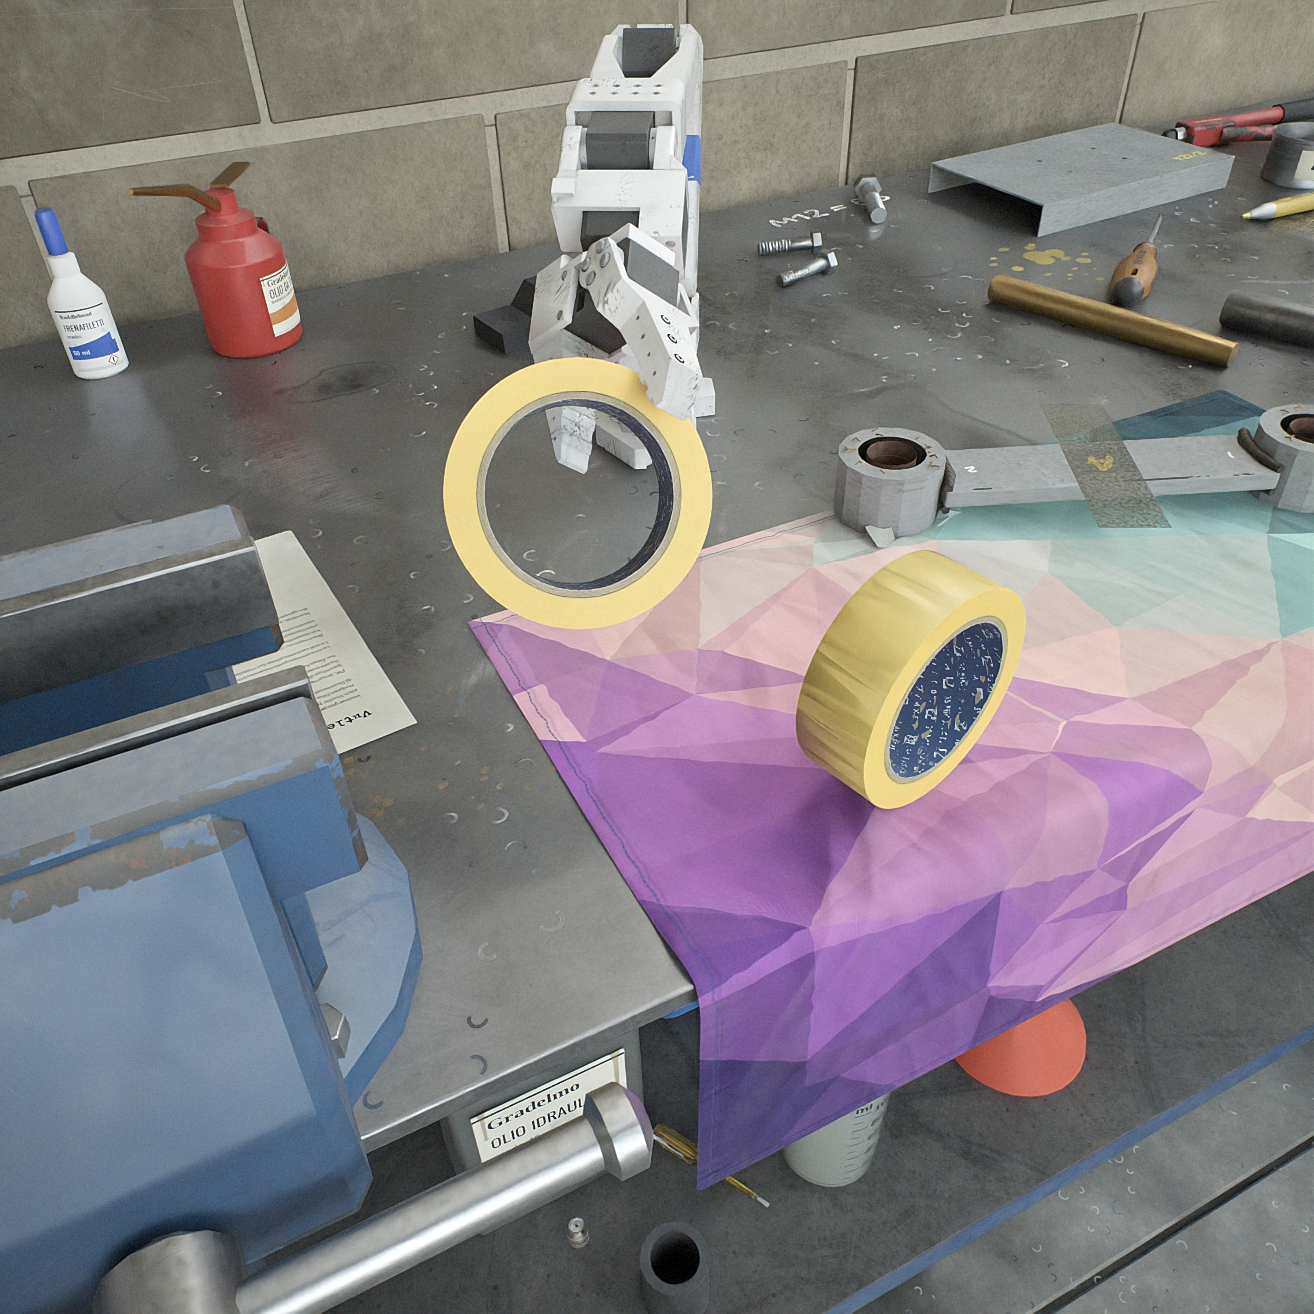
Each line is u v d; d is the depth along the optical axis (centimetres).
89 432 80.5
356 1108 40.2
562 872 48.3
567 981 44.0
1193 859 58.0
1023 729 54.2
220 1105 26.4
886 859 48.0
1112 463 68.1
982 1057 114.0
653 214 48.8
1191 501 69.5
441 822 50.7
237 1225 28.5
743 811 50.6
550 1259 102.2
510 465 75.4
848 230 108.8
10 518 71.7
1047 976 58.4
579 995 43.5
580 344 49.6
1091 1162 110.1
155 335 93.5
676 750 53.7
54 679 32.4
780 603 62.5
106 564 32.8
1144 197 110.3
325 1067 27.8
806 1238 103.1
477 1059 41.6
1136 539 66.5
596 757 53.5
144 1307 25.4
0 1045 24.4
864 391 82.5
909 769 49.7
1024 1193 105.7
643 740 54.3
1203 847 57.7
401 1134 40.3
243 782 25.9
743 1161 54.4
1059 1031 113.3
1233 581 63.1
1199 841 57.0
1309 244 102.7
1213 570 64.0
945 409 80.0
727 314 94.0
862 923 46.3
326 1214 30.1
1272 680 56.3
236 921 25.9
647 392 43.4
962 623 45.1
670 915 46.2
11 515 72.0
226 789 25.8
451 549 67.8
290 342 90.5
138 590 32.0
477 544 44.4
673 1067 116.5
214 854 25.5
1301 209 108.1
